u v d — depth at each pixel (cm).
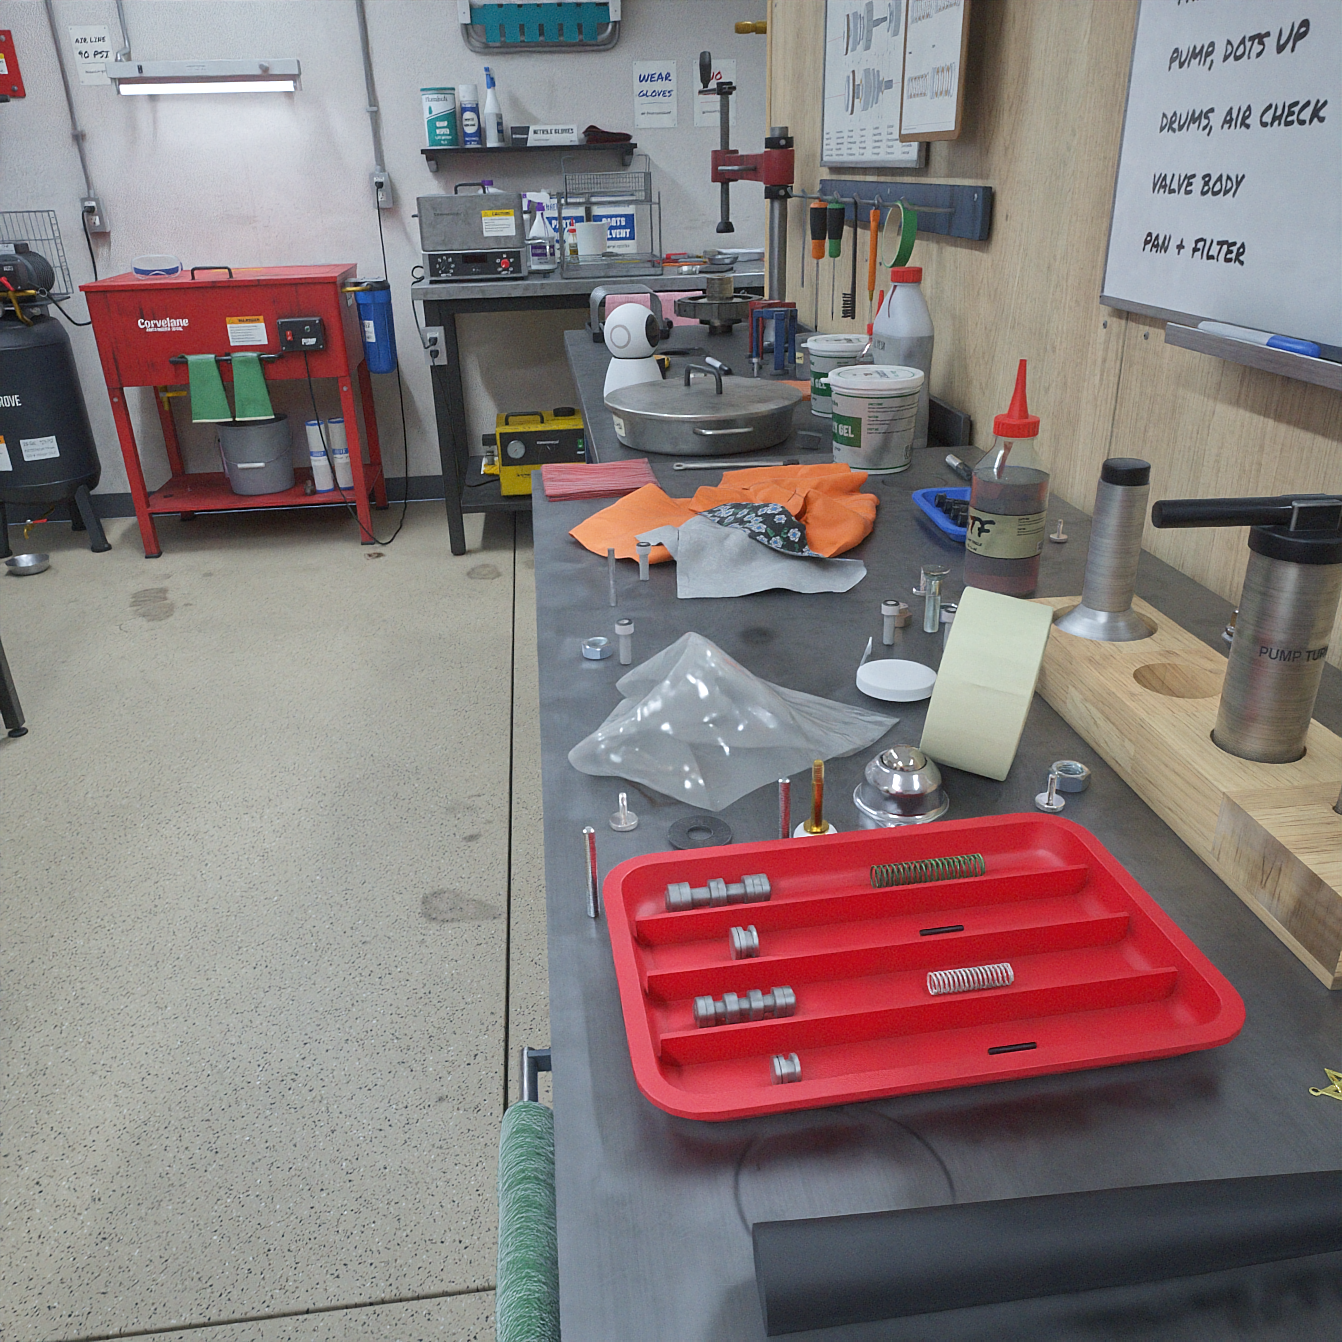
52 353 380.0
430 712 278.8
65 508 442.0
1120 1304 35.7
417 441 447.9
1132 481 70.1
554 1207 79.6
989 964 50.6
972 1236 34.8
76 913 206.5
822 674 79.8
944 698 60.8
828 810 63.2
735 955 50.2
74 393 391.2
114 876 217.1
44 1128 159.9
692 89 407.4
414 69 394.3
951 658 60.6
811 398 169.7
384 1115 160.4
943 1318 35.5
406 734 268.3
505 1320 71.6
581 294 360.3
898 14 157.5
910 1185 40.1
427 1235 142.1
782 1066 43.4
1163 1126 42.2
